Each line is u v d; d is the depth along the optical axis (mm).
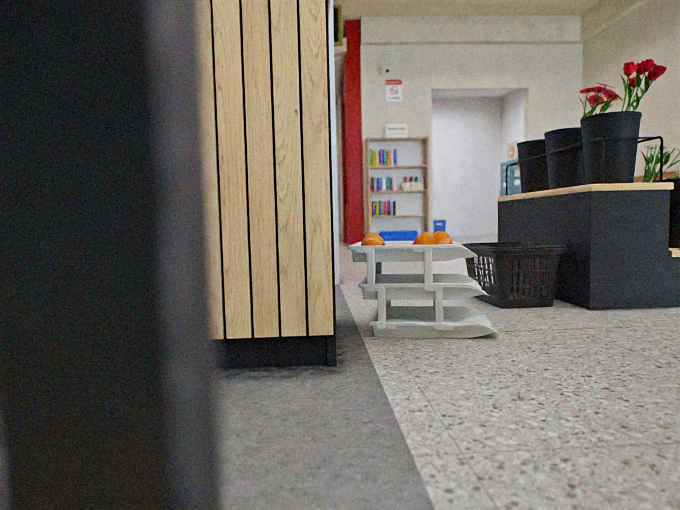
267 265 1144
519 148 2551
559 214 2044
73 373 113
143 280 112
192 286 126
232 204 1130
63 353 112
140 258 112
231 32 1104
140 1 108
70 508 115
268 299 1150
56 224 110
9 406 113
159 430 115
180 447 116
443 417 877
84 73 108
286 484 665
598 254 1823
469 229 10264
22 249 110
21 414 113
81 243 111
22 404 113
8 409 113
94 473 115
